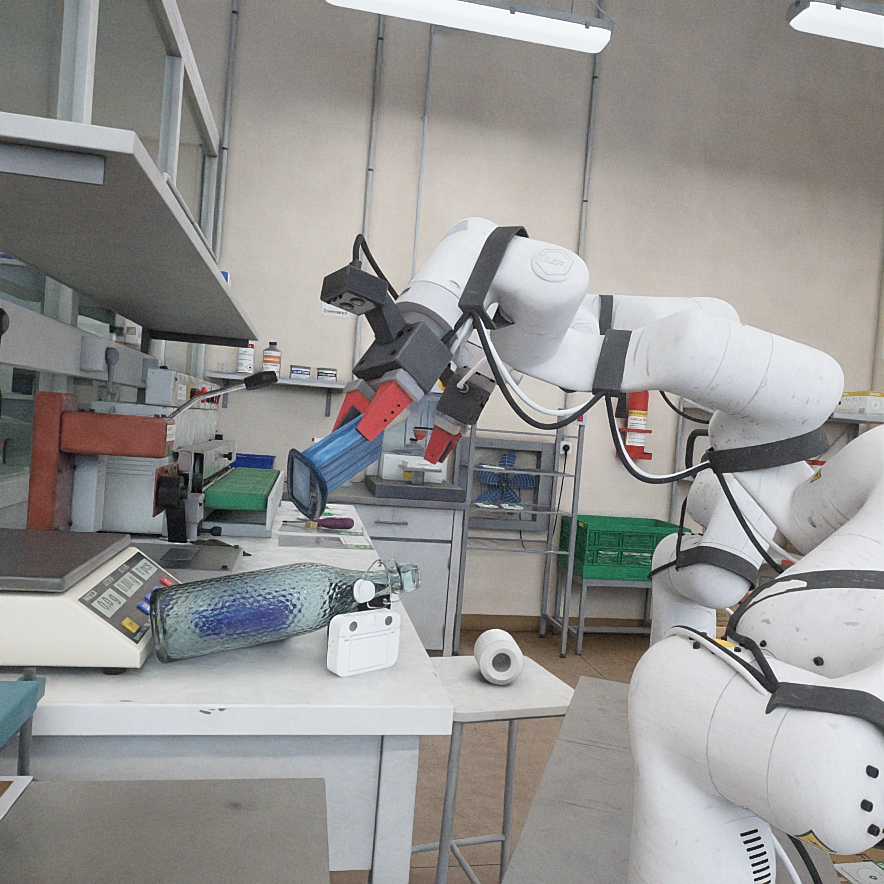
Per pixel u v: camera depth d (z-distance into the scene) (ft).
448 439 2.910
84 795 1.935
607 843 2.643
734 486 3.334
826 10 9.456
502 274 2.167
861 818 1.278
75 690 2.383
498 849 6.502
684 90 13.919
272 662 2.801
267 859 1.721
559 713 4.790
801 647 1.648
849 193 14.668
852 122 14.616
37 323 4.252
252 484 5.986
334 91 12.707
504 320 2.295
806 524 2.253
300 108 12.611
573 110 13.525
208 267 3.967
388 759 2.539
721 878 1.502
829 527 2.186
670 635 1.760
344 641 2.698
